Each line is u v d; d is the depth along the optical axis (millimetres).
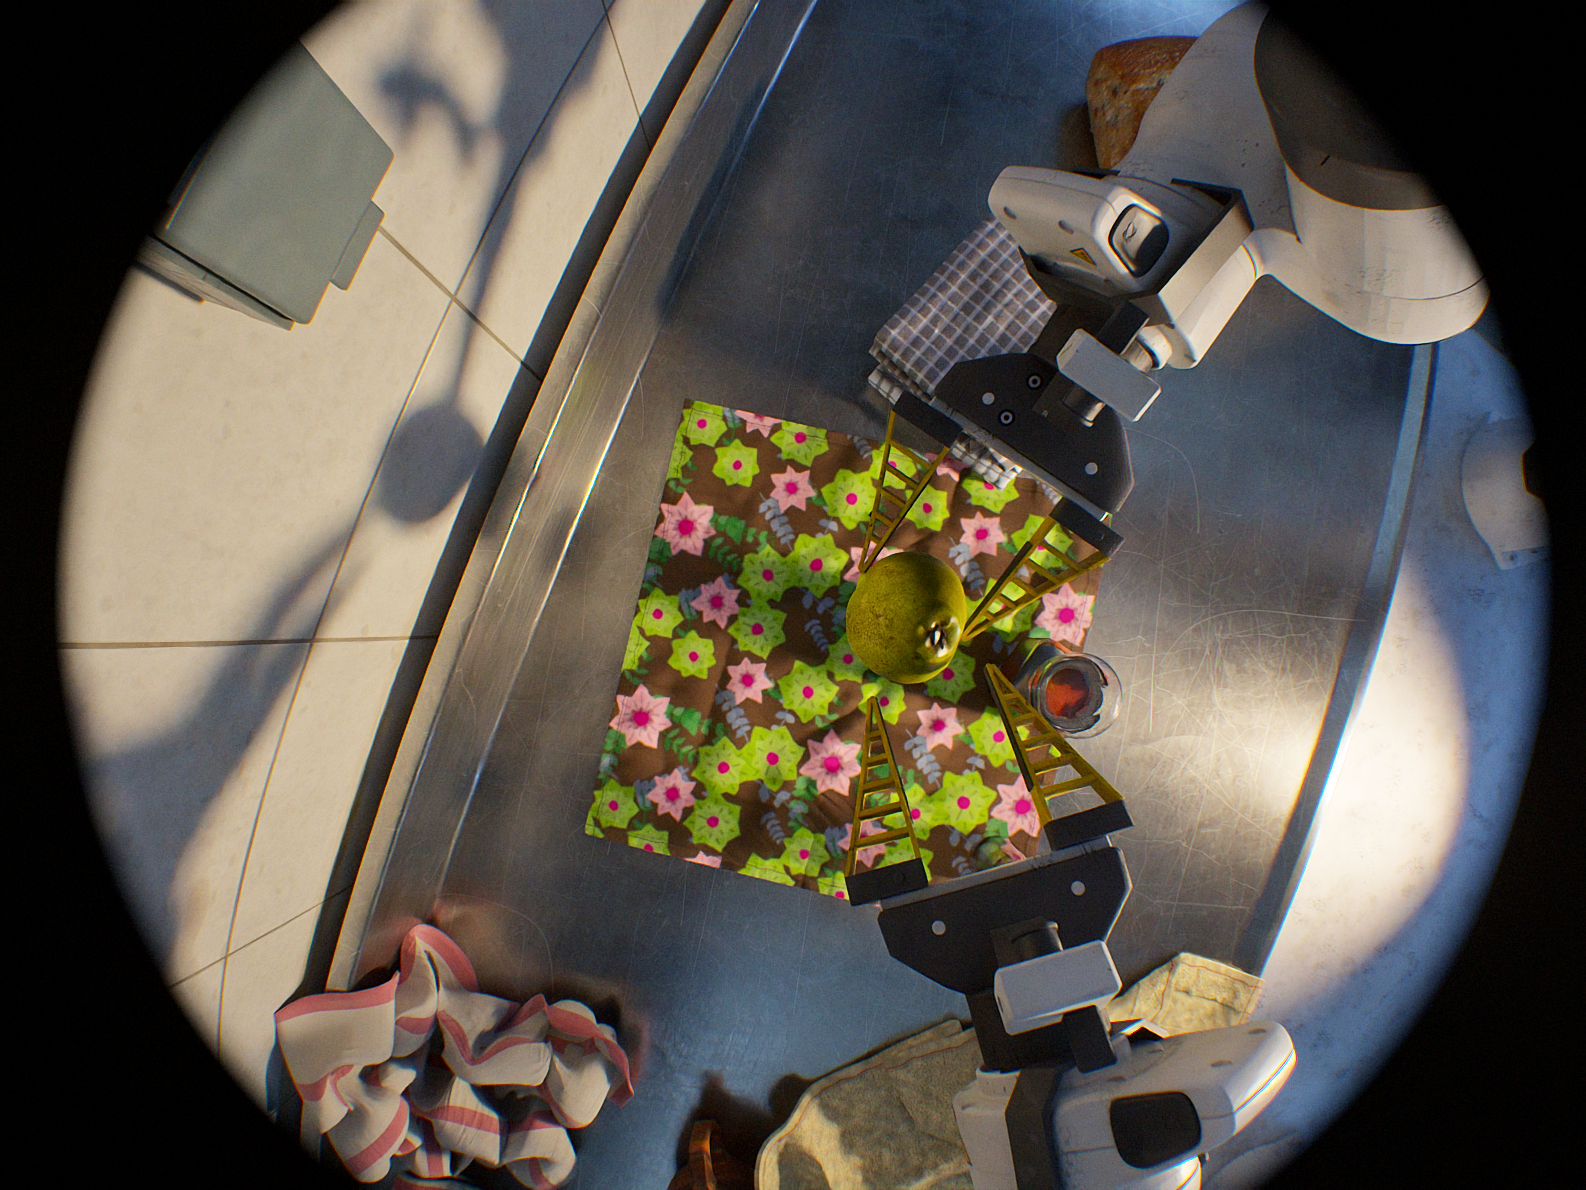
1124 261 241
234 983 327
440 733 423
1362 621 514
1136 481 522
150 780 238
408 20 220
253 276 166
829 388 525
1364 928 599
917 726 511
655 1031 500
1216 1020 493
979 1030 247
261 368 235
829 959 503
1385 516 520
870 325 527
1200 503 521
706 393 524
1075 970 187
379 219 206
